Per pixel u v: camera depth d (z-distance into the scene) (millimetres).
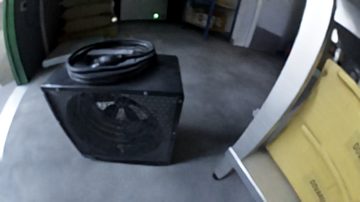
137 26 1945
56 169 284
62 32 1162
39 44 665
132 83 212
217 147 488
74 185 274
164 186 352
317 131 163
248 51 1756
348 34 208
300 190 181
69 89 183
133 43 311
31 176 209
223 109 663
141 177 361
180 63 990
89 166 341
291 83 148
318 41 94
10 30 226
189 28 2276
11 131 267
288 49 2158
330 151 129
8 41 251
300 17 2015
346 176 75
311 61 112
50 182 240
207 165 426
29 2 305
